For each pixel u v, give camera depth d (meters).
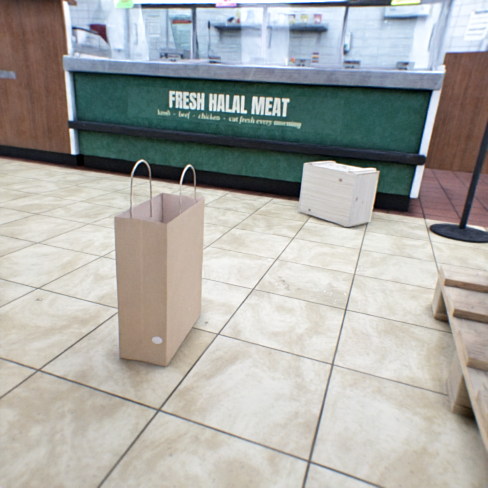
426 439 0.795
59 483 0.664
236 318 1.176
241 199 2.582
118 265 0.891
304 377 0.946
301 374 0.955
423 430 0.816
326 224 2.159
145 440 0.749
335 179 2.120
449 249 1.890
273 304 1.271
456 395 0.857
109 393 0.858
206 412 0.823
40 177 2.811
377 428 0.812
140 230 0.856
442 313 1.241
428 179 3.762
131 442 0.743
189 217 0.966
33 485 0.661
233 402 0.854
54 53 3.009
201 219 1.065
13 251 1.549
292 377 0.943
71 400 0.833
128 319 0.933
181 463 0.707
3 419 0.781
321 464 0.723
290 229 2.035
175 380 0.908
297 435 0.782
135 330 0.938
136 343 0.950
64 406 0.817
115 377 0.907
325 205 2.197
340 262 1.648
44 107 3.181
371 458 0.743
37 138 3.293
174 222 0.871
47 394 0.846
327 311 1.252
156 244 0.855
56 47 2.989
